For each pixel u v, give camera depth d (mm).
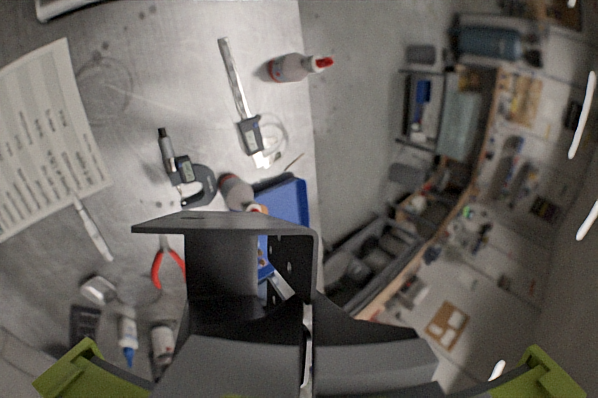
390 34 1516
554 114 1492
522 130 2065
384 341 57
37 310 197
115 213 256
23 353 141
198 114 273
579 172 1378
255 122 318
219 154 321
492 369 1201
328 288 2159
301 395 1423
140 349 381
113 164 229
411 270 1923
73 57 137
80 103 169
